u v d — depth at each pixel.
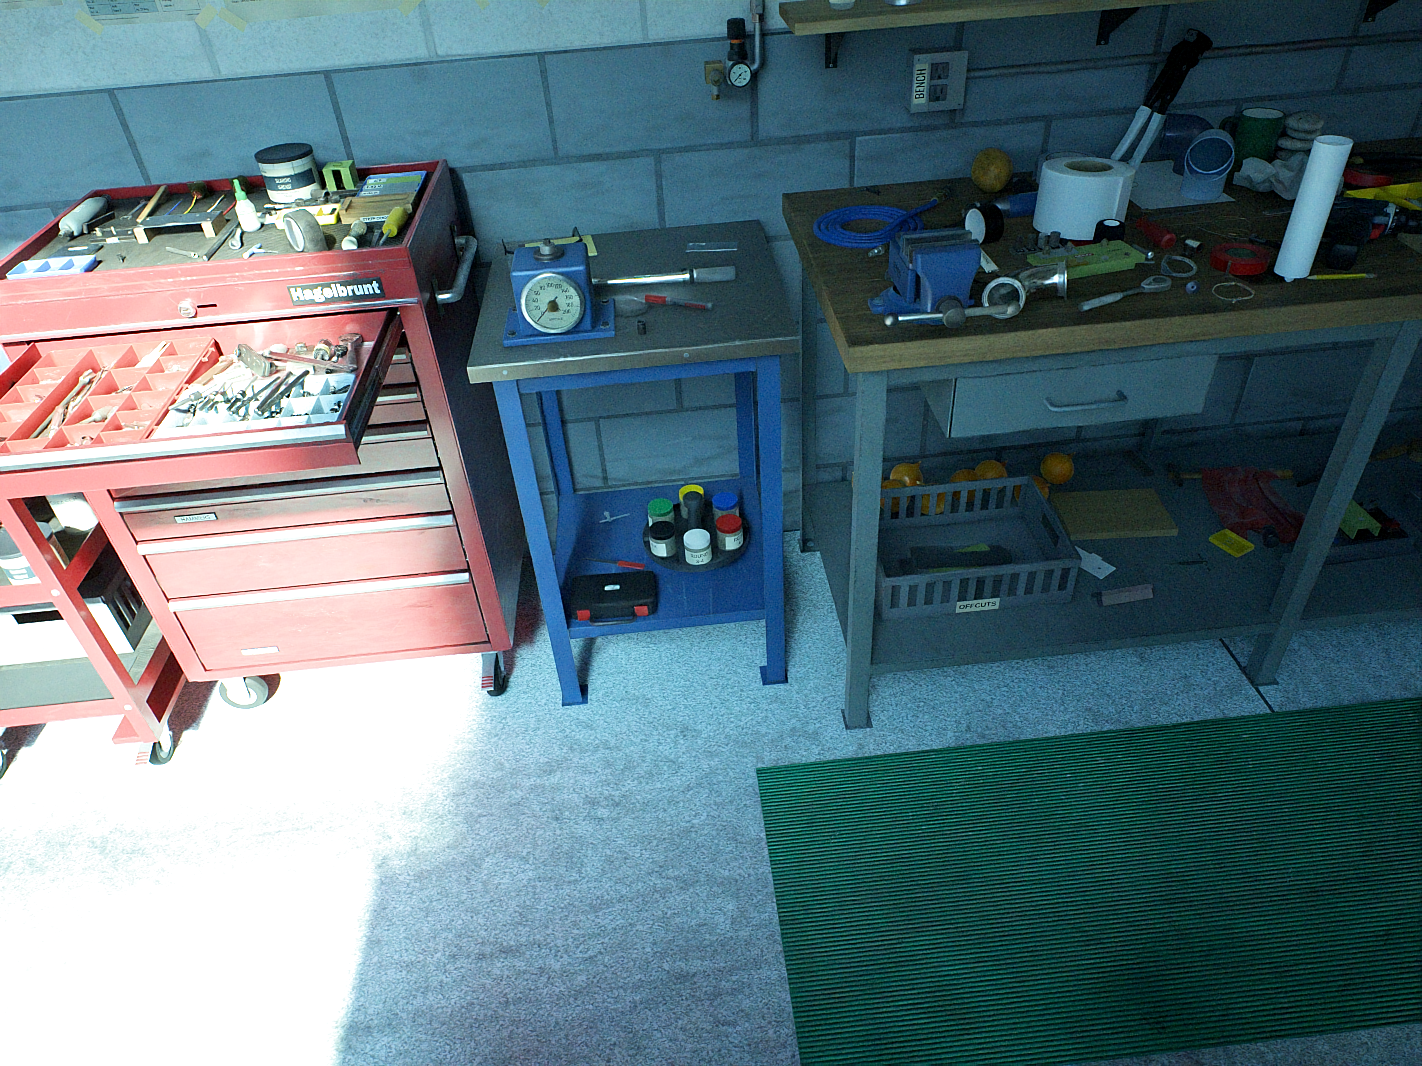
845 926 1.673
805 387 2.250
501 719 2.104
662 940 1.680
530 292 1.580
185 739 2.114
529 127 1.894
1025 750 1.947
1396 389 1.618
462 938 1.705
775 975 1.619
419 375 1.655
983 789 1.879
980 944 1.634
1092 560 2.125
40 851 1.904
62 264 1.587
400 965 1.673
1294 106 1.994
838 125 1.941
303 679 2.238
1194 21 1.878
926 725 2.020
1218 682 2.065
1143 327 1.472
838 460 2.438
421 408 1.696
